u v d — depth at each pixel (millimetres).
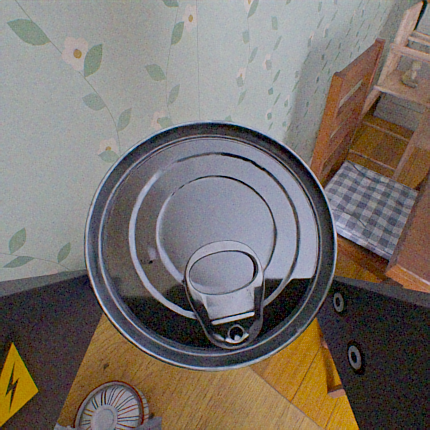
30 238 363
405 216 895
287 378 1013
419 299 51
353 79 682
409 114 2080
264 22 525
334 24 811
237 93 586
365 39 1185
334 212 897
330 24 787
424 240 530
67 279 65
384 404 54
